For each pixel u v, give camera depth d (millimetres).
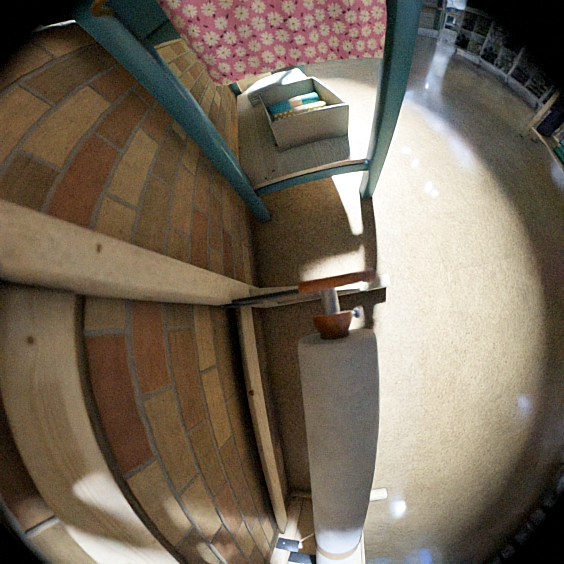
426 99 439
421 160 494
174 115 202
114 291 122
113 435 104
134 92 129
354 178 611
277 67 117
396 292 521
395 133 542
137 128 168
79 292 99
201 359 302
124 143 153
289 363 626
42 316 58
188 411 231
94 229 133
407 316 497
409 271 509
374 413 154
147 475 112
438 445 342
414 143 504
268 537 234
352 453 139
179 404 219
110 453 88
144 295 161
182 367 251
